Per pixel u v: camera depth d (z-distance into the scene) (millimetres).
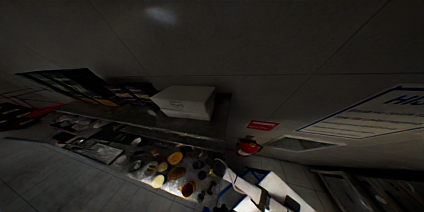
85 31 255
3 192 1263
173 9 176
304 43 178
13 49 402
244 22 170
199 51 235
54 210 1067
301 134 511
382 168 711
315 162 1022
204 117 246
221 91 347
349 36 157
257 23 168
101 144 951
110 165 783
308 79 238
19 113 988
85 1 195
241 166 1299
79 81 269
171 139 528
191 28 196
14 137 987
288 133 535
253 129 595
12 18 269
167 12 182
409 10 125
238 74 268
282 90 283
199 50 232
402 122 286
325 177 1015
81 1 197
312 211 476
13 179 1399
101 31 245
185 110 228
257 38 187
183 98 200
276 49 196
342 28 151
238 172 1241
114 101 357
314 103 301
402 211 564
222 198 1040
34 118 1048
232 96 358
